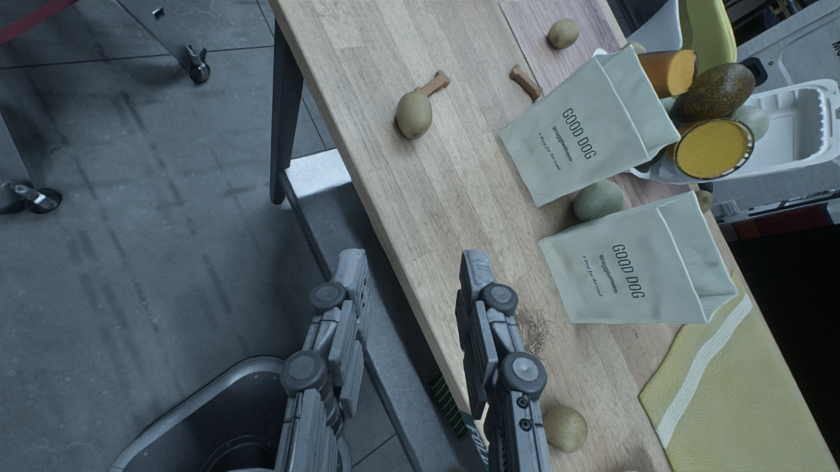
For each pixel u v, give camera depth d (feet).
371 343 2.873
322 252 2.871
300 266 3.708
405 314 3.065
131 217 3.154
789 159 1.440
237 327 3.321
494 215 1.380
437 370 3.076
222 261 3.394
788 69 5.084
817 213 5.357
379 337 2.914
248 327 3.361
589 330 1.464
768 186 5.805
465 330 0.507
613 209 1.457
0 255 2.725
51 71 3.144
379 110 1.254
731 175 1.476
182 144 3.479
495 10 1.689
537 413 0.328
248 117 3.833
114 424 2.787
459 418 3.019
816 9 4.611
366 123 1.217
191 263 3.276
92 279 2.935
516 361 0.354
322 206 2.960
